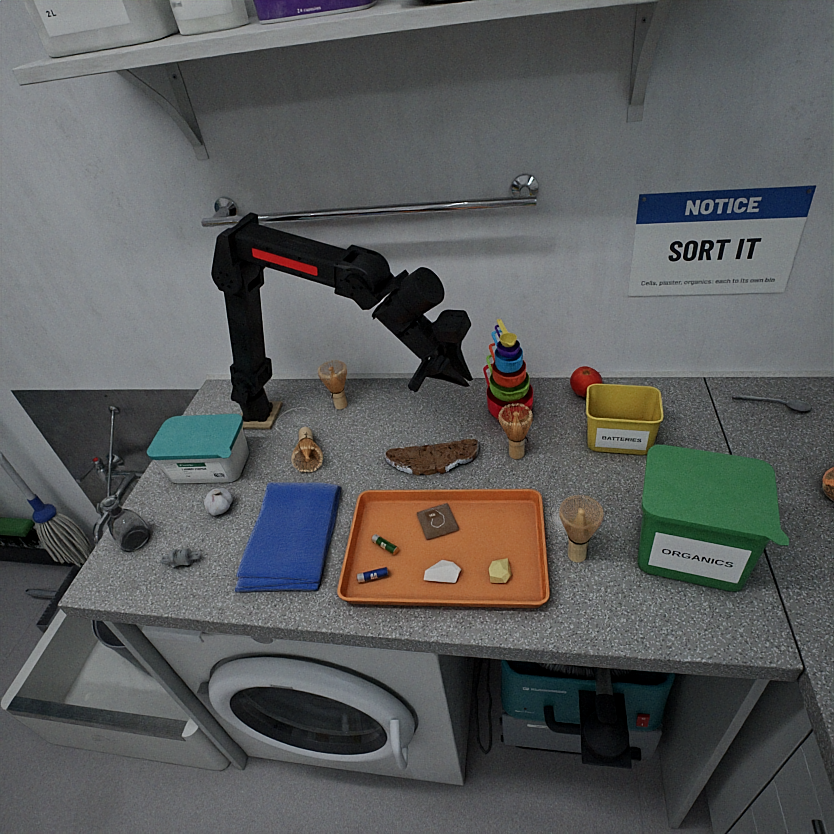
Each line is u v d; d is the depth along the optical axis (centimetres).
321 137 101.3
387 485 107.9
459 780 143.9
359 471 111.6
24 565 223.3
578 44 86.1
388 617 87.4
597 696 112.9
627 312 114.0
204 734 146.0
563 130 94.4
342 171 104.7
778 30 80.9
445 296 118.3
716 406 112.4
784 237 99.4
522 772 148.2
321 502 103.7
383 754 125.6
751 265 103.6
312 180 106.7
